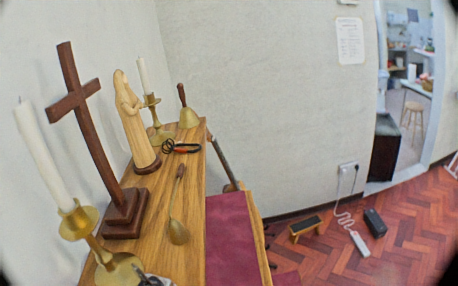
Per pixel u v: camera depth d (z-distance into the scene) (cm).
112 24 56.0
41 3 25.1
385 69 345.0
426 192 151.7
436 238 107.5
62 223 22.1
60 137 31.3
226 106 136.6
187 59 123.8
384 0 347.8
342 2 107.5
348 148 154.2
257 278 53.7
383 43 324.2
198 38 119.3
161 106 100.2
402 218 140.7
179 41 119.3
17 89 21.6
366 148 155.6
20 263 15.8
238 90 132.9
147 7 94.4
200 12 113.2
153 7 105.9
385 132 166.6
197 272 26.9
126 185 47.7
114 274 25.1
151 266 28.4
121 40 62.3
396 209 151.3
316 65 128.3
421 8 345.4
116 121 54.2
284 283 112.6
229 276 55.8
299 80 131.9
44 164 18.0
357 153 156.8
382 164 175.1
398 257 112.5
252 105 137.2
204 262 29.4
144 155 49.7
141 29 83.3
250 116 140.0
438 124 152.5
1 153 17.8
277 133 145.7
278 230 170.7
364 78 132.4
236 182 128.3
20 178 20.6
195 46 121.1
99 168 33.0
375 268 113.7
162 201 41.5
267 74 129.7
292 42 122.2
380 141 167.6
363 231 145.7
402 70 375.8
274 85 132.6
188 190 43.4
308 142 149.9
